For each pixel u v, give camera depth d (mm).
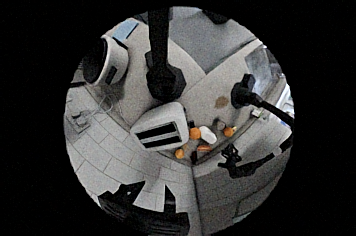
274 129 214
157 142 298
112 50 94
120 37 119
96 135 189
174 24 456
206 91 352
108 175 142
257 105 231
